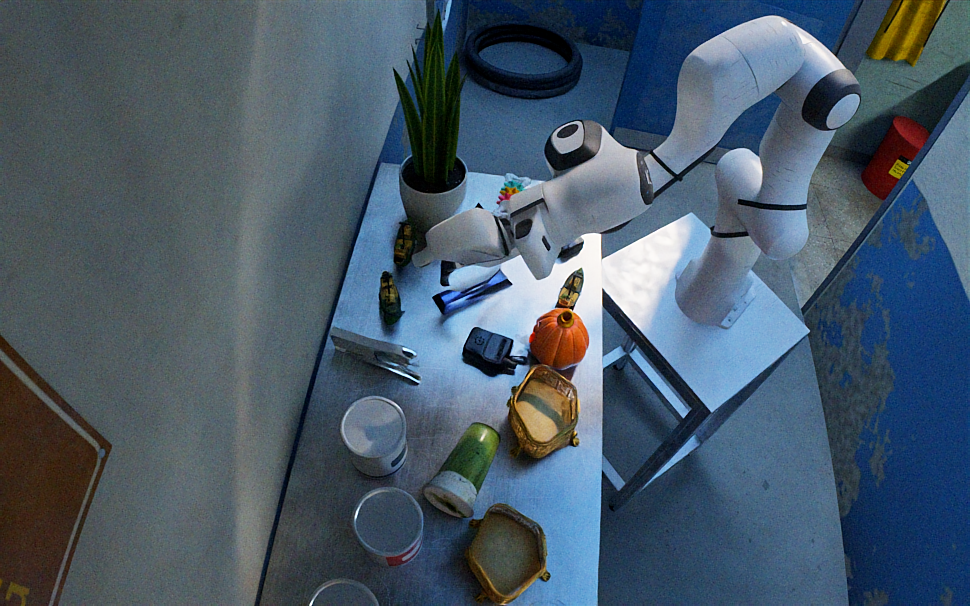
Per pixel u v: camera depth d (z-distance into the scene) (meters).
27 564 0.340
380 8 1.227
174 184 0.527
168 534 0.577
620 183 0.691
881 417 1.691
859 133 2.839
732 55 0.700
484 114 2.952
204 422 0.658
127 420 0.488
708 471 1.921
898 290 1.682
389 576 0.904
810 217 2.687
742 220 1.064
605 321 2.259
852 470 1.804
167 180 0.513
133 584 0.501
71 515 0.398
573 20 3.314
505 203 1.326
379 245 1.297
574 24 3.336
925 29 2.217
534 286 1.255
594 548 0.946
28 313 0.344
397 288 1.189
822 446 1.983
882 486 1.616
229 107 0.616
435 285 1.243
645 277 1.374
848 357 1.945
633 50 2.409
